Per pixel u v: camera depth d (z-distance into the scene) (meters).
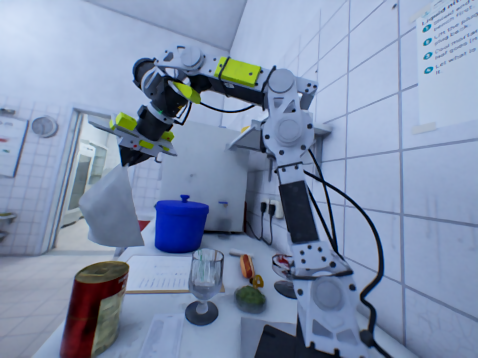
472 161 0.310
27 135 2.371
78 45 2.653
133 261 0.574
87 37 2.699
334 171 0.596
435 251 0.339
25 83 2.421
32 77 2.450
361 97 0.536
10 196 2.264
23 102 2.390
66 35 2.618
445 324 0.314
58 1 2.626
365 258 0.462
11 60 2.397
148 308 0.381
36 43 2.499
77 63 2.628
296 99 0.274
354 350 0.213
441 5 0.380
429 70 0.384
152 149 0.404
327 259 0.233
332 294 0.224
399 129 0.427
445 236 0.329
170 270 0.544
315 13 0.840
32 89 2.438
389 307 0.397
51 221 2.419
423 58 0.398
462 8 0.347
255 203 1.208
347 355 0.214
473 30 0.329
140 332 0.320
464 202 0.312
